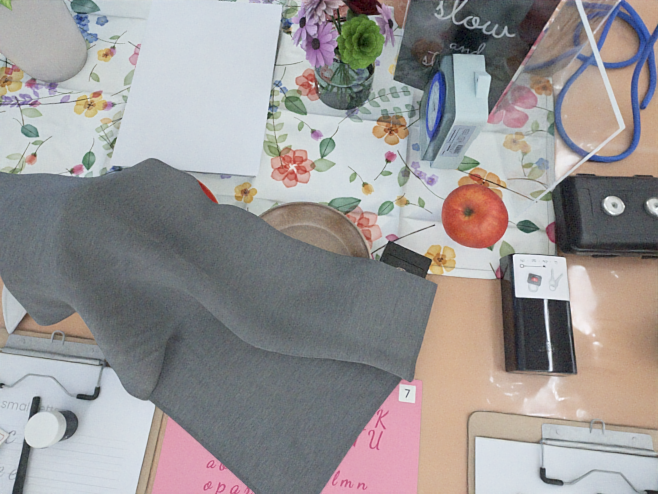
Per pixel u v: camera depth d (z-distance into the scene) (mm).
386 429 412
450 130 416
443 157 467
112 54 546
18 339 436
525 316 416
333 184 491
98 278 328
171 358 429
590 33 329
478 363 432
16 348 430
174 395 420
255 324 415
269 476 399
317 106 523
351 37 415
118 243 324
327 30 414
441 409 419
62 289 307
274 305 440
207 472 401
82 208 305
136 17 564
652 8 569
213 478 400
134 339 370
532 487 393
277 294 444
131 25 560
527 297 421
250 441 408
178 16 554
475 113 398
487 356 434
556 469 398
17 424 410
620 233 430
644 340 439
